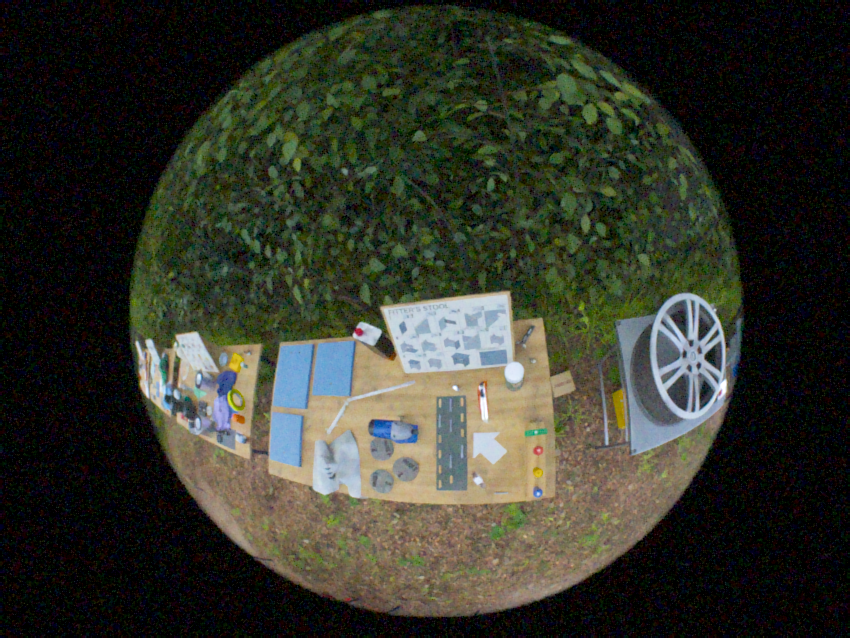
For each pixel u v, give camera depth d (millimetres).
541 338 1140
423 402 1143
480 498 919
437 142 1166
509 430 1015
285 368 1352
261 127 708
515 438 995
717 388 628
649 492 1172
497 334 1040
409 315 1046
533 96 704
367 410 1180
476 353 1095
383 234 1540
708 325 802
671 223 1191
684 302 863
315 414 1224
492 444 1005
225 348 1568
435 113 1283
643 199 1361
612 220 1441
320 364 1312
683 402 869
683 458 1157
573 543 1195
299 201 1095
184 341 1410
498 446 996
